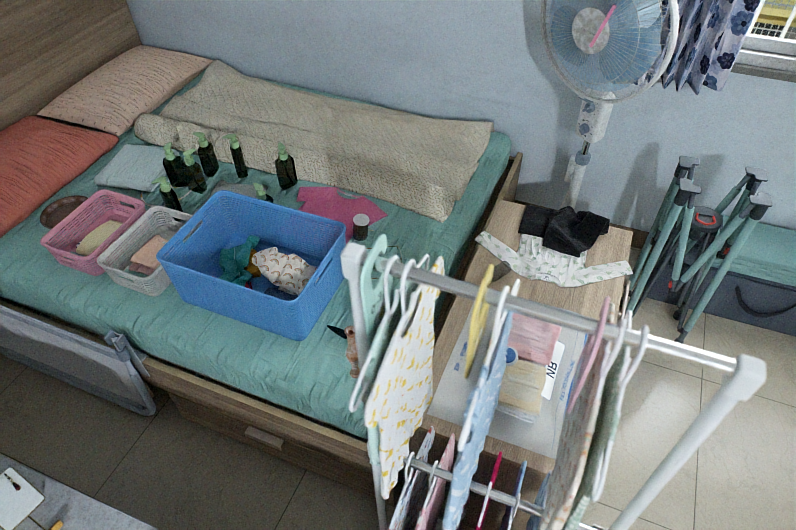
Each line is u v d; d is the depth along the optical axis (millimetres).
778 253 2049
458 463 748
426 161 2149
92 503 1096
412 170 2125
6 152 2037
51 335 1818
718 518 1741
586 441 632
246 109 2413
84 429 1978
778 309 2135
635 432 1938
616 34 1571
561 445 872
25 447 1936
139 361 1736
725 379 603
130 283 1715
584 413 694
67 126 2208
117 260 1777
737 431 1934
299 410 1621
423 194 1999
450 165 2114
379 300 755
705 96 1977
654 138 2156
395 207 1997
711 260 2000
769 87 1878
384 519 1402
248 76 2625
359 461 1614
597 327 621
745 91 1915
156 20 2711
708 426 656
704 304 1969
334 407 1498
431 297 841
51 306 1833
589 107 1788
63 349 1859
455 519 845
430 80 2358
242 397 1661
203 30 2642
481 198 2036
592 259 1744
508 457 1318
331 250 1582
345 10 2285
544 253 1759
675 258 1882
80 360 1864
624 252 1762
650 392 2041
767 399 2015
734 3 1643
